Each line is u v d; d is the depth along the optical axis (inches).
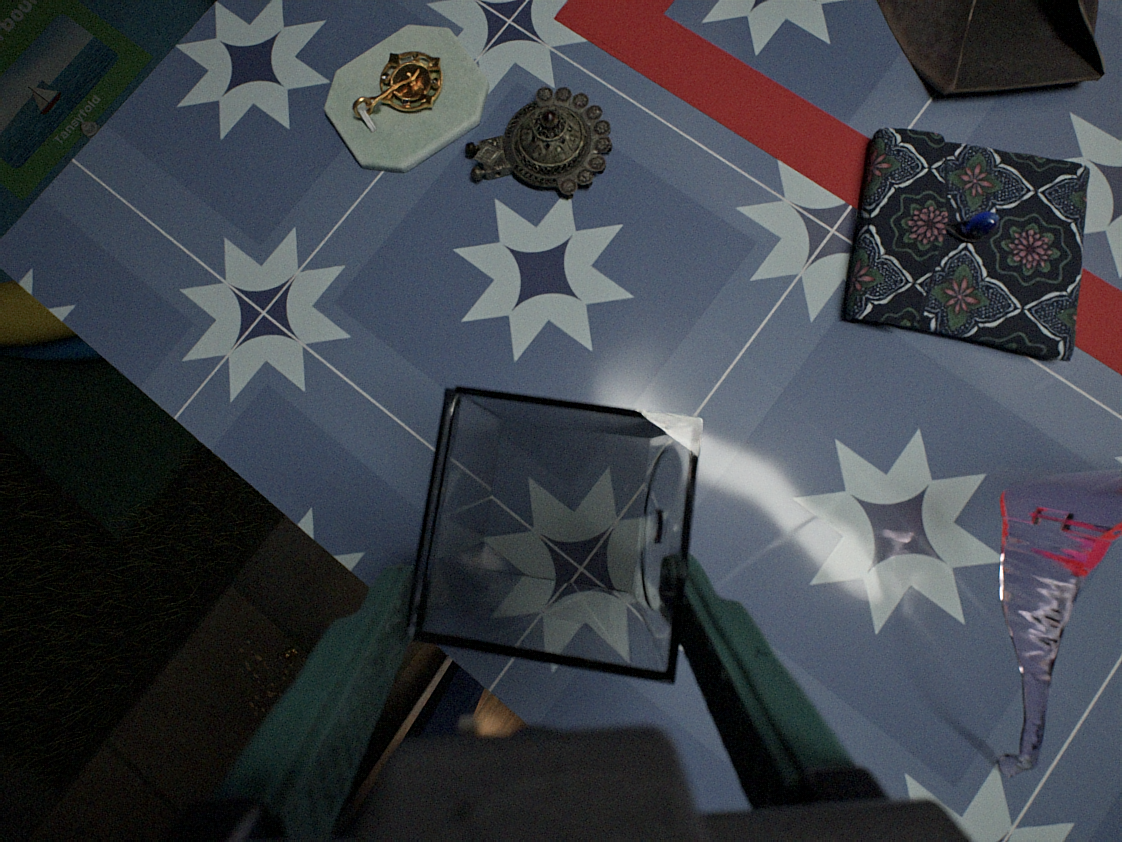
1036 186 7.53
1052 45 8.05
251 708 36.38
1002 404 7.48
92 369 40.46
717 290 7.94
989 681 6.99
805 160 8.15
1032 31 8.14
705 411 7.70
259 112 8.82
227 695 36.59
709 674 3.96
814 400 7.63
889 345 7.68
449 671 18.23
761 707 3.22
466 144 8.24
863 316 7.46
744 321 7.86
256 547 37.96
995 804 6.78
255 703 36.41
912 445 7.47
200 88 8.95
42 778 36.15
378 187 8.50
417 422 7.92
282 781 2.76
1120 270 7.65
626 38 8.61
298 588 37.36
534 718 7.24
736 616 4.16
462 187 8.42
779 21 8.52
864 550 7.31
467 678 18.09
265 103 8.83
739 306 7.89
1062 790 6.76
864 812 2.10
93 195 8.77
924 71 8.13
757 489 7.50
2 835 36.11
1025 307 7.30
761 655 3.70
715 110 8.35
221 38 9.06
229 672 36.80
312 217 8.49
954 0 7.97
